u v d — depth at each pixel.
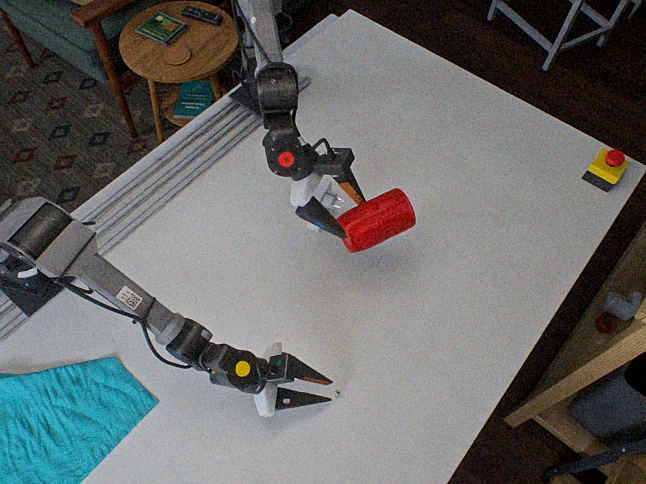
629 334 1.031
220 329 1.039
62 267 0.719
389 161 1.266
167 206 1.184
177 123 2.040
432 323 1.057
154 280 1.090
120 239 1.128
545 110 2.424
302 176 0.858
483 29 2.708
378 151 1.281
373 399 0.977
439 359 1.019
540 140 1.311
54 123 2.306
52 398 0.954
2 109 2.340
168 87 2.434
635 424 1.299
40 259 0.705
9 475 0.896
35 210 0.723
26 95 2.387
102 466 0.908
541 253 1.145
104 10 1.777
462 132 1.319
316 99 1.365
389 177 1.241
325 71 1.418
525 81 2.519
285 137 0.762
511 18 2.578
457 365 1.014
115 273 0.763
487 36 2.680
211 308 1.062
